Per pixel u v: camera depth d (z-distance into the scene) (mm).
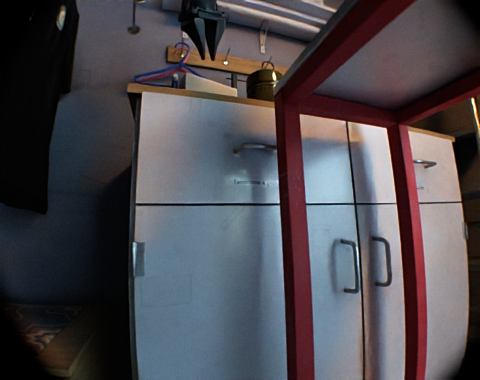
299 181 366
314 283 441
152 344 336
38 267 636
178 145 400
